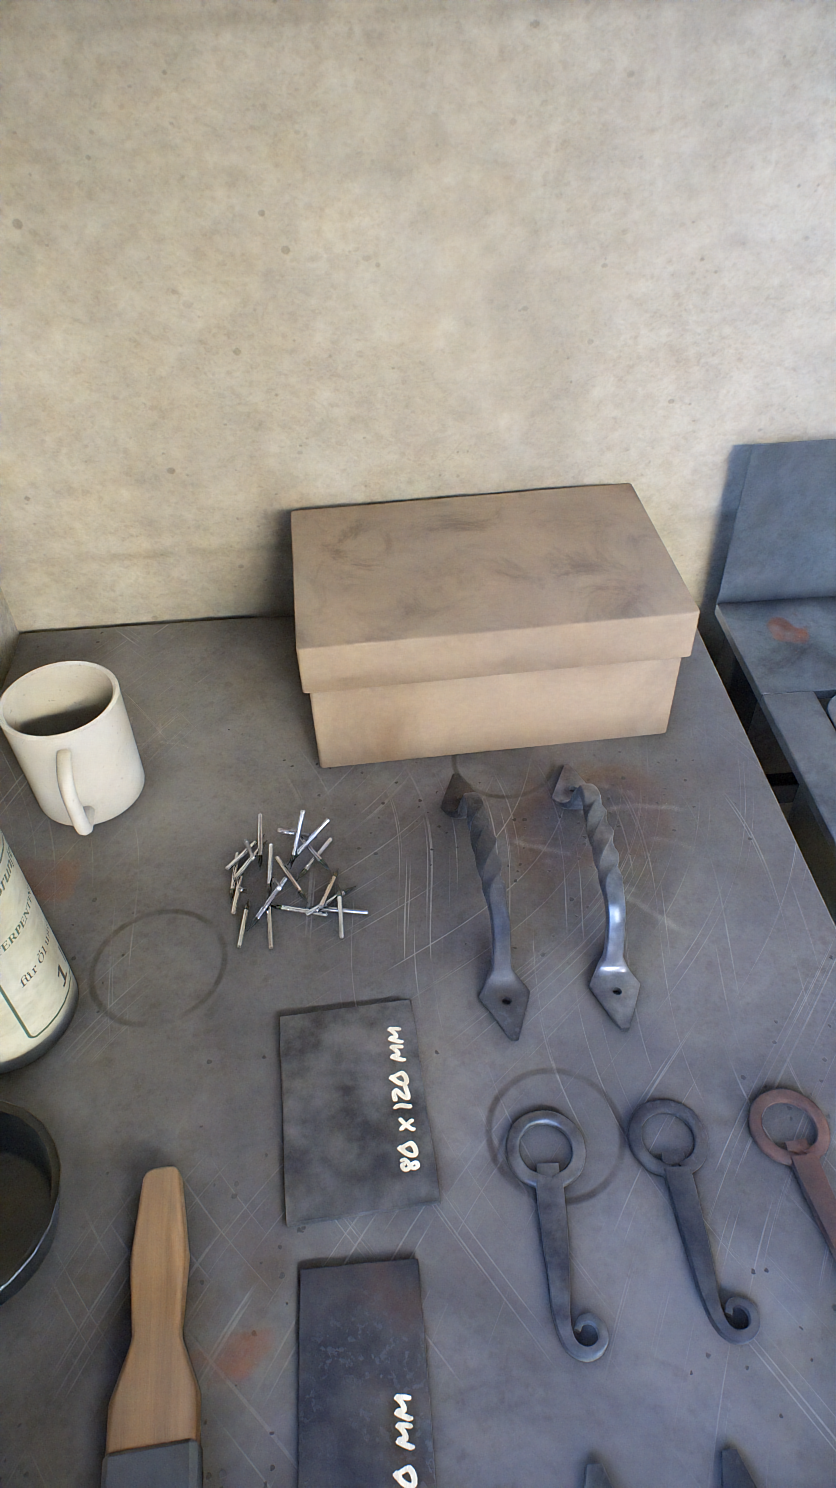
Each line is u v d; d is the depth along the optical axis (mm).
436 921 640
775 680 832
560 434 809
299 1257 495
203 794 726
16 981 531
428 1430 437
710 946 620
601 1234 499
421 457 813
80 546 845
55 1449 440
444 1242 498
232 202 669
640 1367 457
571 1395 449
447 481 831
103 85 616
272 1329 472
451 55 620
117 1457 422
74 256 684
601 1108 546
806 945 619
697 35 624
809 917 634
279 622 875
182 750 760
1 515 818
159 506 825
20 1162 531
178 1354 451
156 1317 463
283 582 888
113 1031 588
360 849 685
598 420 803
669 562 716
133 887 666
